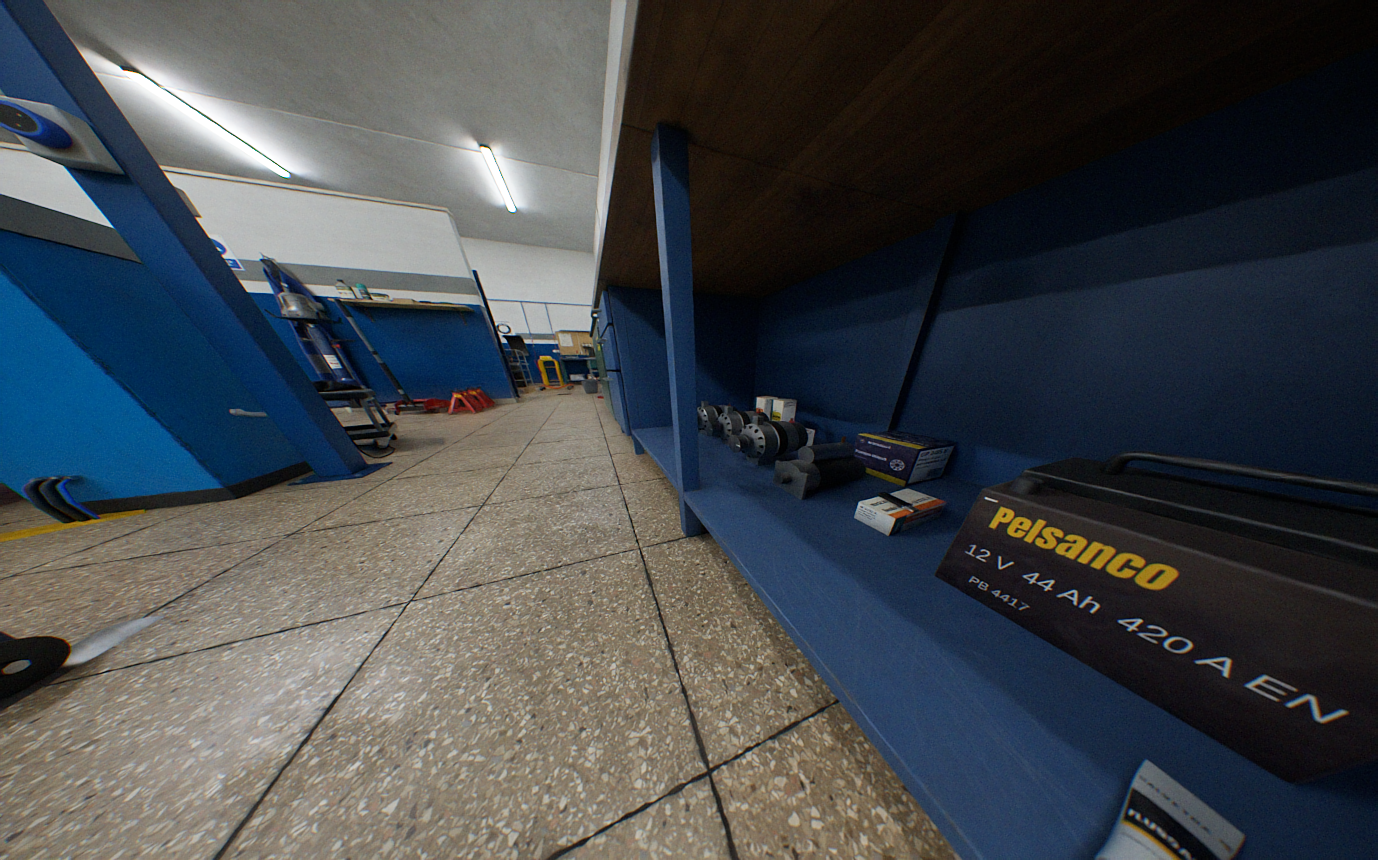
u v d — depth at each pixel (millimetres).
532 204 4830
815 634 275
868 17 236
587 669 370
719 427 897
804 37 250
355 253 2534
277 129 3280
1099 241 417
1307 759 166
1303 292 308
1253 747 181
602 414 2499
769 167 411
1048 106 320
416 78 2735
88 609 478
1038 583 260
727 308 1151
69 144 609
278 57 2537
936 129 349
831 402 944
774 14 233
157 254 732
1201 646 190
